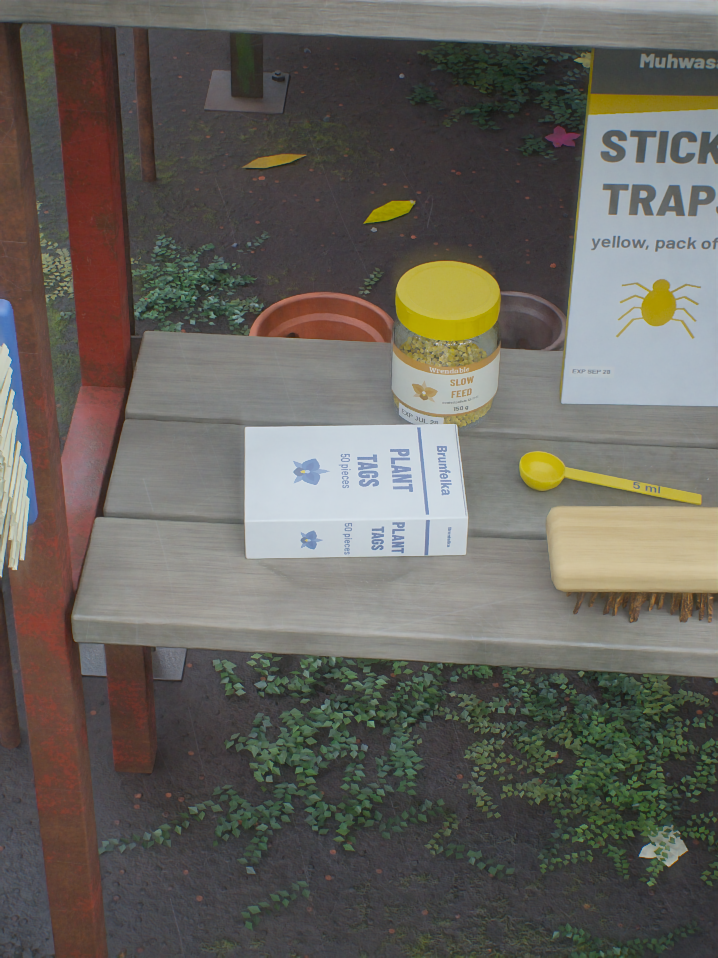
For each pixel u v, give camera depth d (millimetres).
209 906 1579
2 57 1018
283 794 1663
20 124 1053
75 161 1327
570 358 1368
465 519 1260
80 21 981
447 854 1616
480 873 1606
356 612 1240
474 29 970
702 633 1231
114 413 1414
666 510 1248
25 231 1080
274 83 2492
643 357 1367
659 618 1240
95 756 1690
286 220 2276
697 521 1241
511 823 1643
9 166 1056
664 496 1315
